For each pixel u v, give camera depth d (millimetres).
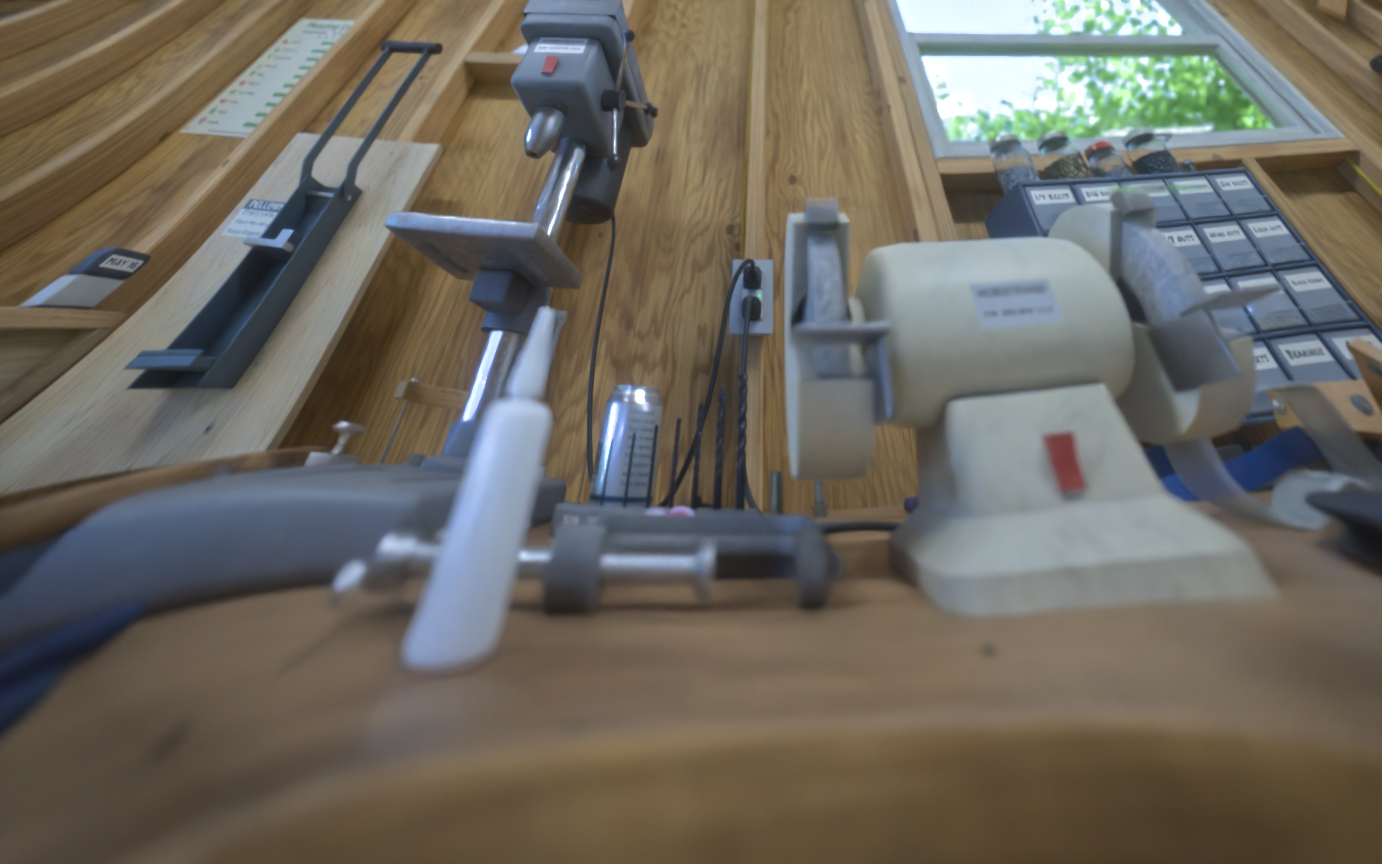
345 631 153
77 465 480
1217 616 152
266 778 104
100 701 145
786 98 1160
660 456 602
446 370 657
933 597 179
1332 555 211
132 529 201
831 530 349
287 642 151
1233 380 233
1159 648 133
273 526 201
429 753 102
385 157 841
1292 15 1431
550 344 477
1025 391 252
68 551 199
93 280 580
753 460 549
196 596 189
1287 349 516
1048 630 145
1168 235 648
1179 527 183
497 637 145
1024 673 121
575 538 180
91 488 240
